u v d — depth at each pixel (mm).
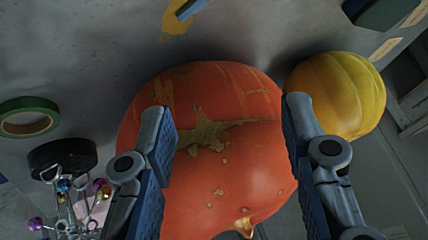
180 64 411
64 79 357
